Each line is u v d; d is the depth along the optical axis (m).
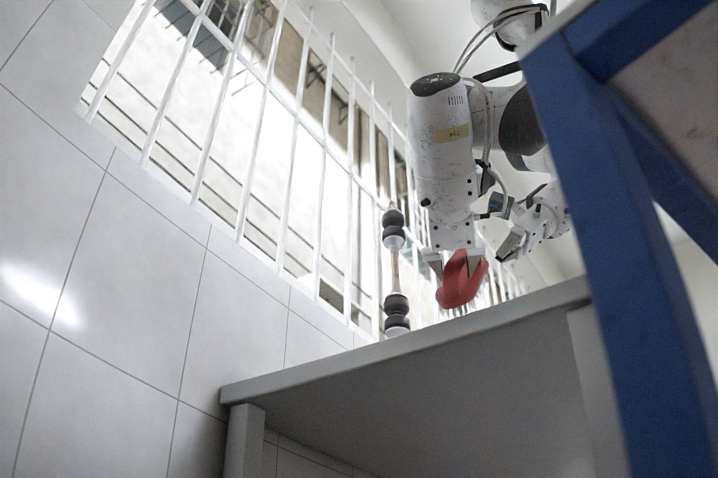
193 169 3.970
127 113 3.570
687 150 0.454
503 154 2.955
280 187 4.880
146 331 0.714
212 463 0.718
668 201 0.452
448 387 0.719
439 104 0.750
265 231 4.458
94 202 0.714
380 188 6.652
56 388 0.566
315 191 5.381
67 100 0.726
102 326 0.656
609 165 0.291
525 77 0.380
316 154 5.672
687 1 0.311
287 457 0.850
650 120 0.431
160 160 3.702
